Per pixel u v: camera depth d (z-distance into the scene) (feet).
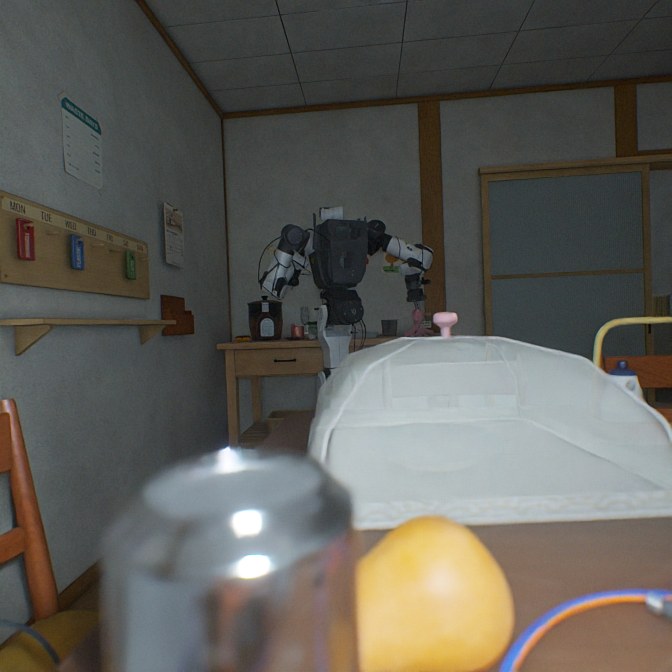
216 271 9.679
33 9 4.512
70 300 4.914
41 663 1.876
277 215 10.317
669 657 0.678
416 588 0.617
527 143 9.752
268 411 10.439
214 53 8.094
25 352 4.248
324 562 0.309
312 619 0.301
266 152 10.310
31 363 4.318
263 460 0.457
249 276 10.412
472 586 0.608
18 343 4.117
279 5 6.947
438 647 0.593
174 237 7.415
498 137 9.808
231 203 10.415
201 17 7.149
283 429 2.281
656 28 7.852
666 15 7.518
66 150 4.928
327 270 6.492
